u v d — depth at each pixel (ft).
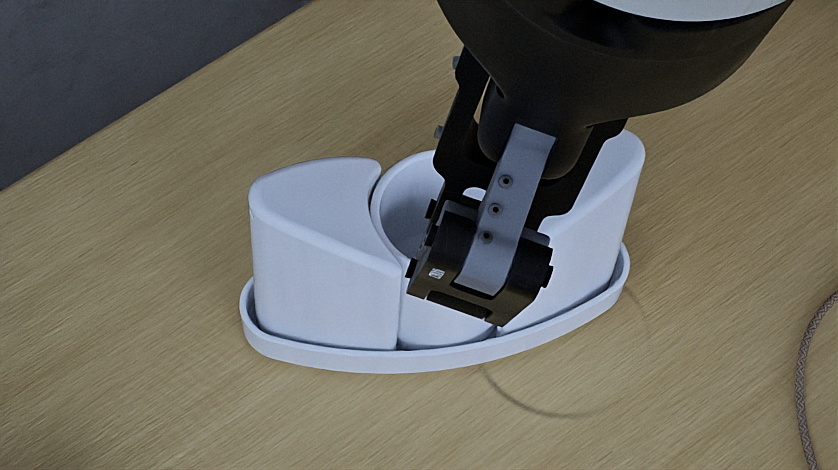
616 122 1.349
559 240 1.826
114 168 2.093
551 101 1.223
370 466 1.932
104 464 1.917
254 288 1.914
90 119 2.827
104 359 1.976
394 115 2.149
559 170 1.291
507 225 1.279
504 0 1.142
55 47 2.631
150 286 2.022
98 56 2.719
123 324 1.997
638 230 2.090
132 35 2.739
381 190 1.861
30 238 2.043
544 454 1.949
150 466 1.919
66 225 2.054
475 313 1.434
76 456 1.920
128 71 2.801
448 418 1.963
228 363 1.981
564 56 1.158
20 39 2.563
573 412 1.974
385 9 2.223
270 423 1.950
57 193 2.073
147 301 2.013
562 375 1.995
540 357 2.004
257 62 2.175
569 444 1.956
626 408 1.980
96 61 2.725
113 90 2.811
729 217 2.104
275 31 2.198
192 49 2.876
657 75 1.167
